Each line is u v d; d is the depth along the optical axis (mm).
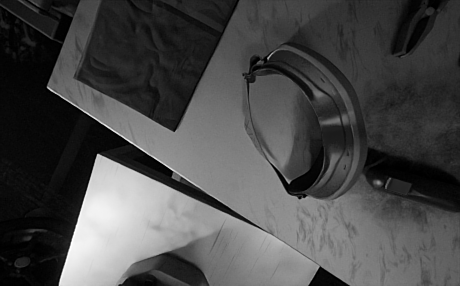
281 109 226
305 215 242
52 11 289
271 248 409
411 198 197
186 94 233
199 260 433
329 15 206
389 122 215
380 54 206
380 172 200
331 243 244
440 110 208
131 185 423
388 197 227
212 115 236
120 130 252
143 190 421
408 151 217
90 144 1236
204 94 233
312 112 222
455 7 193
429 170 218
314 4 206
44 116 1241
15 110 1256
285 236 250
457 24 194
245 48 220
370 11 201
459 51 198
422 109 209
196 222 419
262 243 410
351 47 208
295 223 245
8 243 1106
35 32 1161
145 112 241
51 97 1215
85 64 240
